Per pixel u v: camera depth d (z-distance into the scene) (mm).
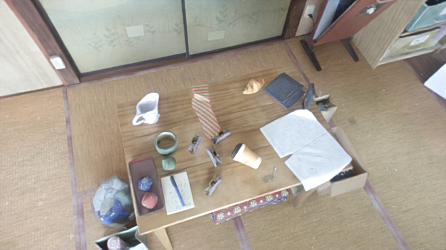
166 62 2481
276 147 1342
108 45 2198
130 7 2000
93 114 2209
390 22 2242
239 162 1303
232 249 1789
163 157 1303
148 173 1261
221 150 1329
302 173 1286
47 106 2229
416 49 2459
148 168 1271
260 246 1804
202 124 1389
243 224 1861
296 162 1310
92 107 2238
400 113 2312
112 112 2223
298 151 1336
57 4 1846
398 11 2159
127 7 1993
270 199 1786
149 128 1370
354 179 1807
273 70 1567
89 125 2163
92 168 2005
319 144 1358
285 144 1351
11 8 1740
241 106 1448
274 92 1474
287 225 1870
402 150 2157
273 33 2575
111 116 2206
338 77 2464
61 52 2060
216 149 1330
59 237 1794
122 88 2333
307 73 2474
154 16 2111
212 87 1499
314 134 1382
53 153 2050
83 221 1839
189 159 1302
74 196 1911
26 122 2158
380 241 1847
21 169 1989
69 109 2222
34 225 1824
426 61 2575
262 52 2571
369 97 2376
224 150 1329
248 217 1883
